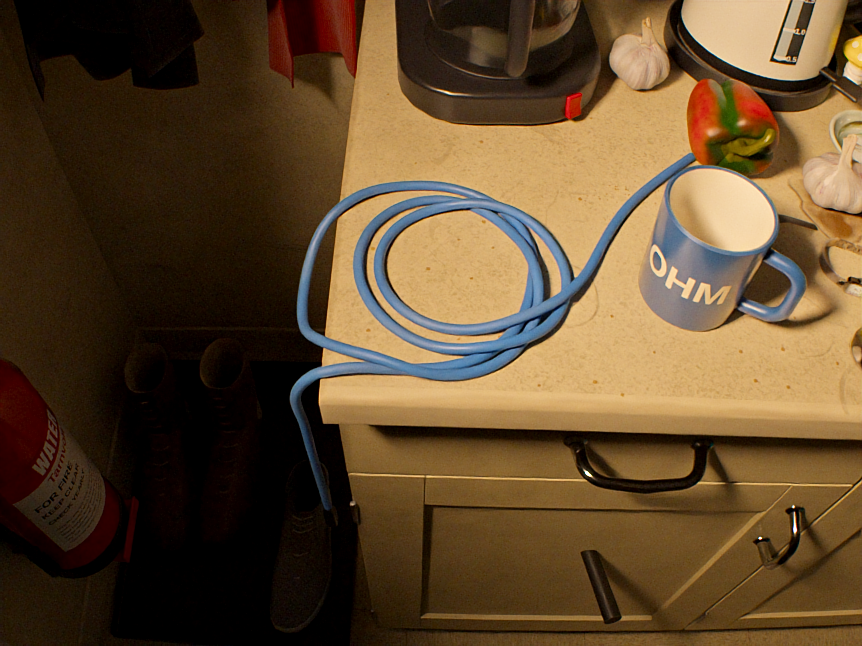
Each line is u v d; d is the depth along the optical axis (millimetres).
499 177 649
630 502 799
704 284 530
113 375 1460
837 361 575
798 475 731
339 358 572
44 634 1171
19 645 1085
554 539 923
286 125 1104
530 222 612
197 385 1607
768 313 555
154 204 1253
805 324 589
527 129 676
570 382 564
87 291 1315
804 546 915
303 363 1606
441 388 562
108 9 723
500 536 918
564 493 782
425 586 1106
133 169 1179
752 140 611
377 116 682
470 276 604
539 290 582
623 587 1095
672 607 1161
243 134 1119
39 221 1112
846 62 744
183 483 1428
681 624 1257
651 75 675
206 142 1132
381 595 1125
